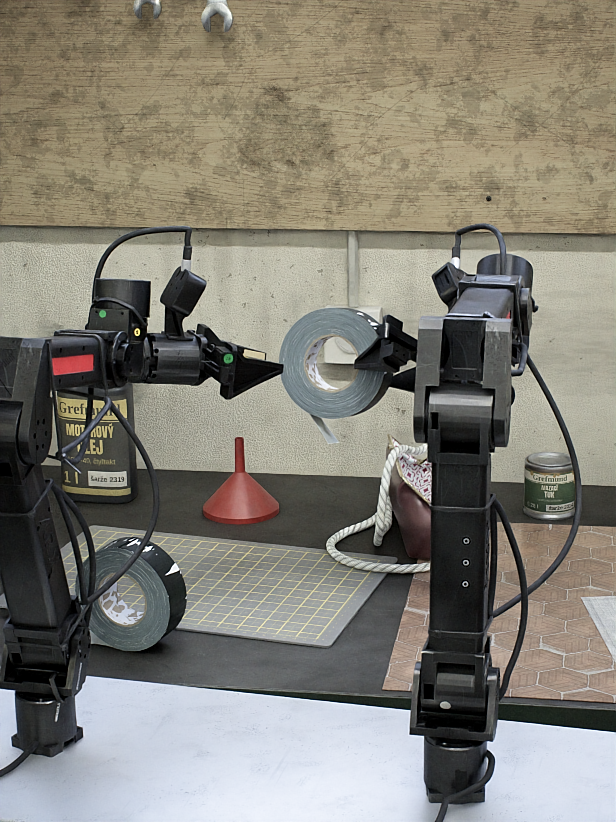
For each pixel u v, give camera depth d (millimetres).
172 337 1974
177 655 2082
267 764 1775
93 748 1814
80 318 2723
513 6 2458
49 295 2720
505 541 2420
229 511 2510
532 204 2532
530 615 2175
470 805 1690
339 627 2144
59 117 2607
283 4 2508
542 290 2595
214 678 2020
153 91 2573
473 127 2514
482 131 2514
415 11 2481
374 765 1769
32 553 1719
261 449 2737
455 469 1641
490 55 2482
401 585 2278
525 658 2055
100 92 2586
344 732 1839
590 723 1938
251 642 2114
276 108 2551
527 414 2653
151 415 2750
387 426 2693
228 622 2164
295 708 1894
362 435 2704
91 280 2703
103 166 2617
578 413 2640
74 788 1734
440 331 1636
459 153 2528
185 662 2063
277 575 2309
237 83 2550
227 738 1830
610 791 1712
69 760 1790
